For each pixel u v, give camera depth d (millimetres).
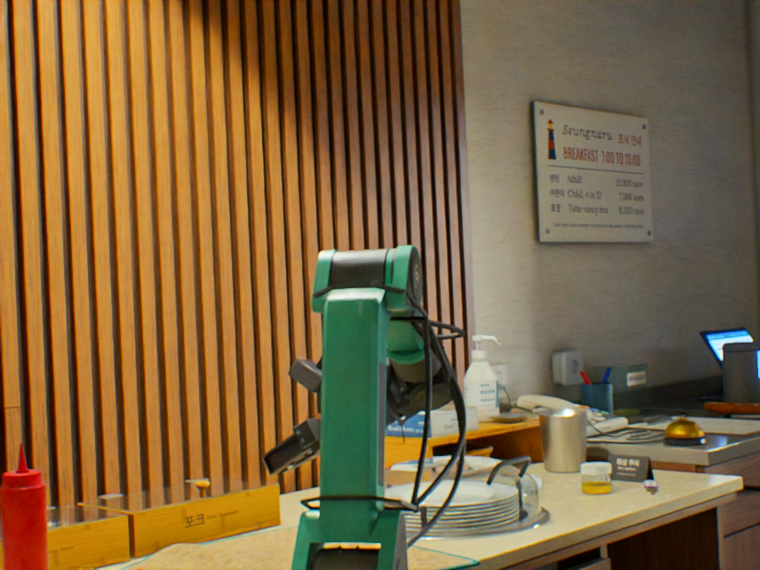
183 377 1996
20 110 1781
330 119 2277
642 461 2095
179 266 1995
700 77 3358
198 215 2025
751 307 3537
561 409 2460
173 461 1963
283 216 2186
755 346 2882
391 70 2398
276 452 1351
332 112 2272
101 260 1876
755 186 3588
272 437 2126
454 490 1096
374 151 2374
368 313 1010
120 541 1617
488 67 2634
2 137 1757
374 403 993
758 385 2885
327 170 2253
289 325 2186
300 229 2217
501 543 1636
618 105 3029
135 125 1933
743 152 3538
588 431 2432
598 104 2960
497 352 2618
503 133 2666
